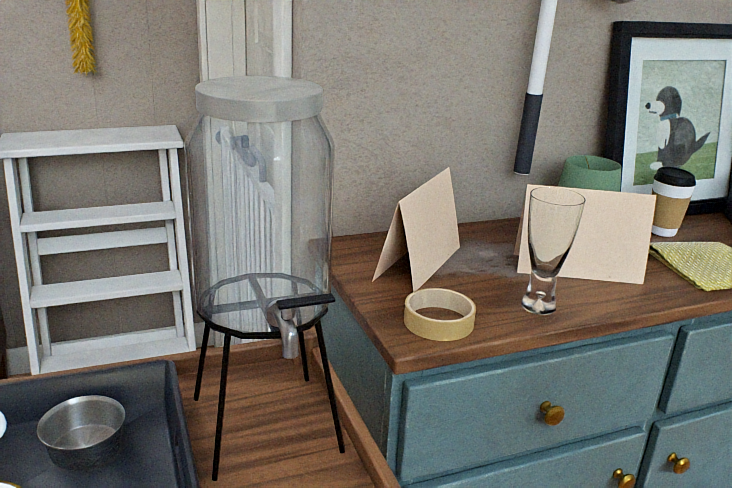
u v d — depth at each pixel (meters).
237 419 0.721
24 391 0.673
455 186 1.090
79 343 1.813
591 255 0.933
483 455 0.852
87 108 1.772
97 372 0.696
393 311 0.833
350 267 0.942
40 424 0.637
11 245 1.842
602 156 1.175
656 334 0.895
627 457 0.968
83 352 1.777
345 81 0.952
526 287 0.910
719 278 0.949
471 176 1.093
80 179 1.839
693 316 0.889
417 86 0.995
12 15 1.623
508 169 1.114
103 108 1.787
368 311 0.830
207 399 0.750
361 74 0.956
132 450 0.657
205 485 0.630
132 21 1.727
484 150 1.082
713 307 0.897
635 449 0.968
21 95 1.702
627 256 0.928
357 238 1.037
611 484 0.982
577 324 0.823
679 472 0.988
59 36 1.680
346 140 0.989
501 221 1.132
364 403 0.877
